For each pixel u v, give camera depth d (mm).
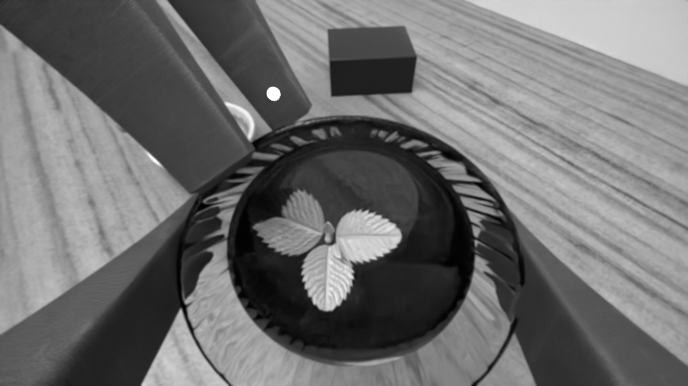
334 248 100
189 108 70
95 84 68
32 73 443
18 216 293
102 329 64
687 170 316
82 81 68
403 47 381
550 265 82
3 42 500
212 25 123
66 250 271
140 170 326
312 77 426
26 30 63
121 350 69
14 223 288
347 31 408
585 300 72
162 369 214
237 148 73
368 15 539
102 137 358
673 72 405
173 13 555
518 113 374
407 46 383
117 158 338
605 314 69
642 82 410
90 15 62
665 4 384
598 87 404
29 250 271
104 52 65
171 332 229
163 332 85
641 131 352
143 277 76
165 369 214
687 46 385
